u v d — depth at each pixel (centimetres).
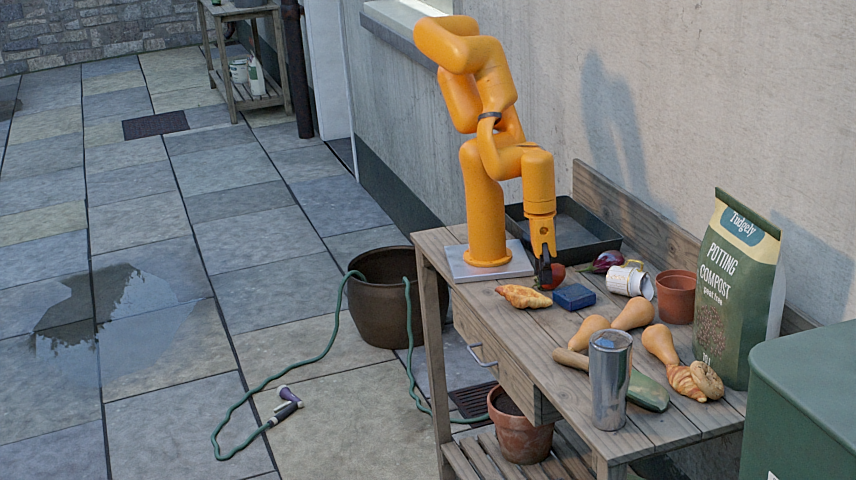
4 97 699.5
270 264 428.5
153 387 339.9
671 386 189.8
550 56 259.7
